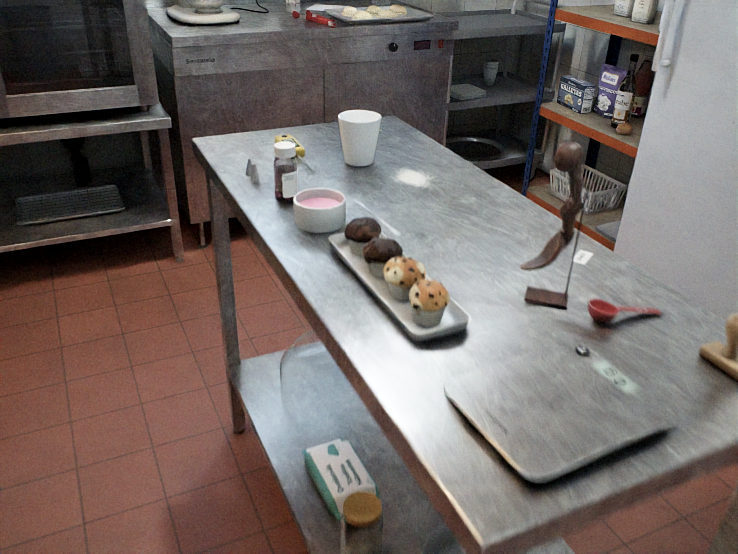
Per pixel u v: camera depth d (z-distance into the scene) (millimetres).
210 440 1936
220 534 1660
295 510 1419
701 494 1816
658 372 838
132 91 2431
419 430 736
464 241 1130
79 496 1748
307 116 2814
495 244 1124
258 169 1382
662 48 2084
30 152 2985
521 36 3799
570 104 3087
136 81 2421
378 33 2730
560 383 785
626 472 692
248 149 1483
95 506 1722
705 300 2183
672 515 1752
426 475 695
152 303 2545
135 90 2434
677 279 2270
